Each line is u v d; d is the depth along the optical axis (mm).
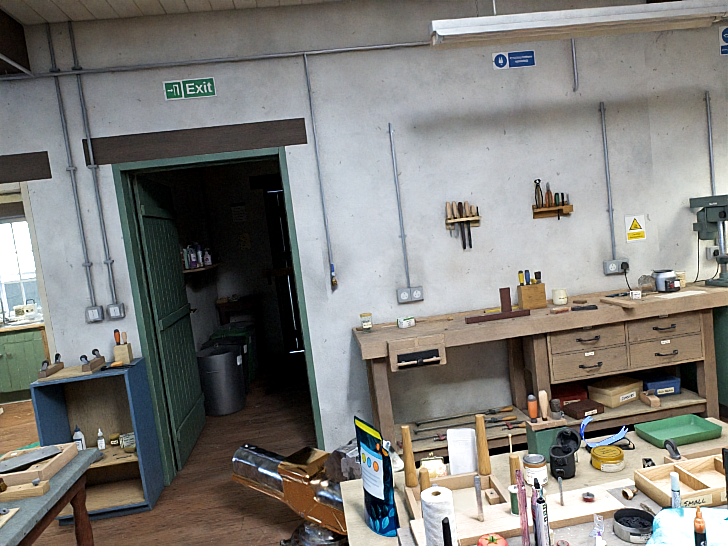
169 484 3623
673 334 3410
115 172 3440
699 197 3779
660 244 3932
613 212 3870
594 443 2032
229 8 3431
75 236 3438
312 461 2660
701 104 3893
